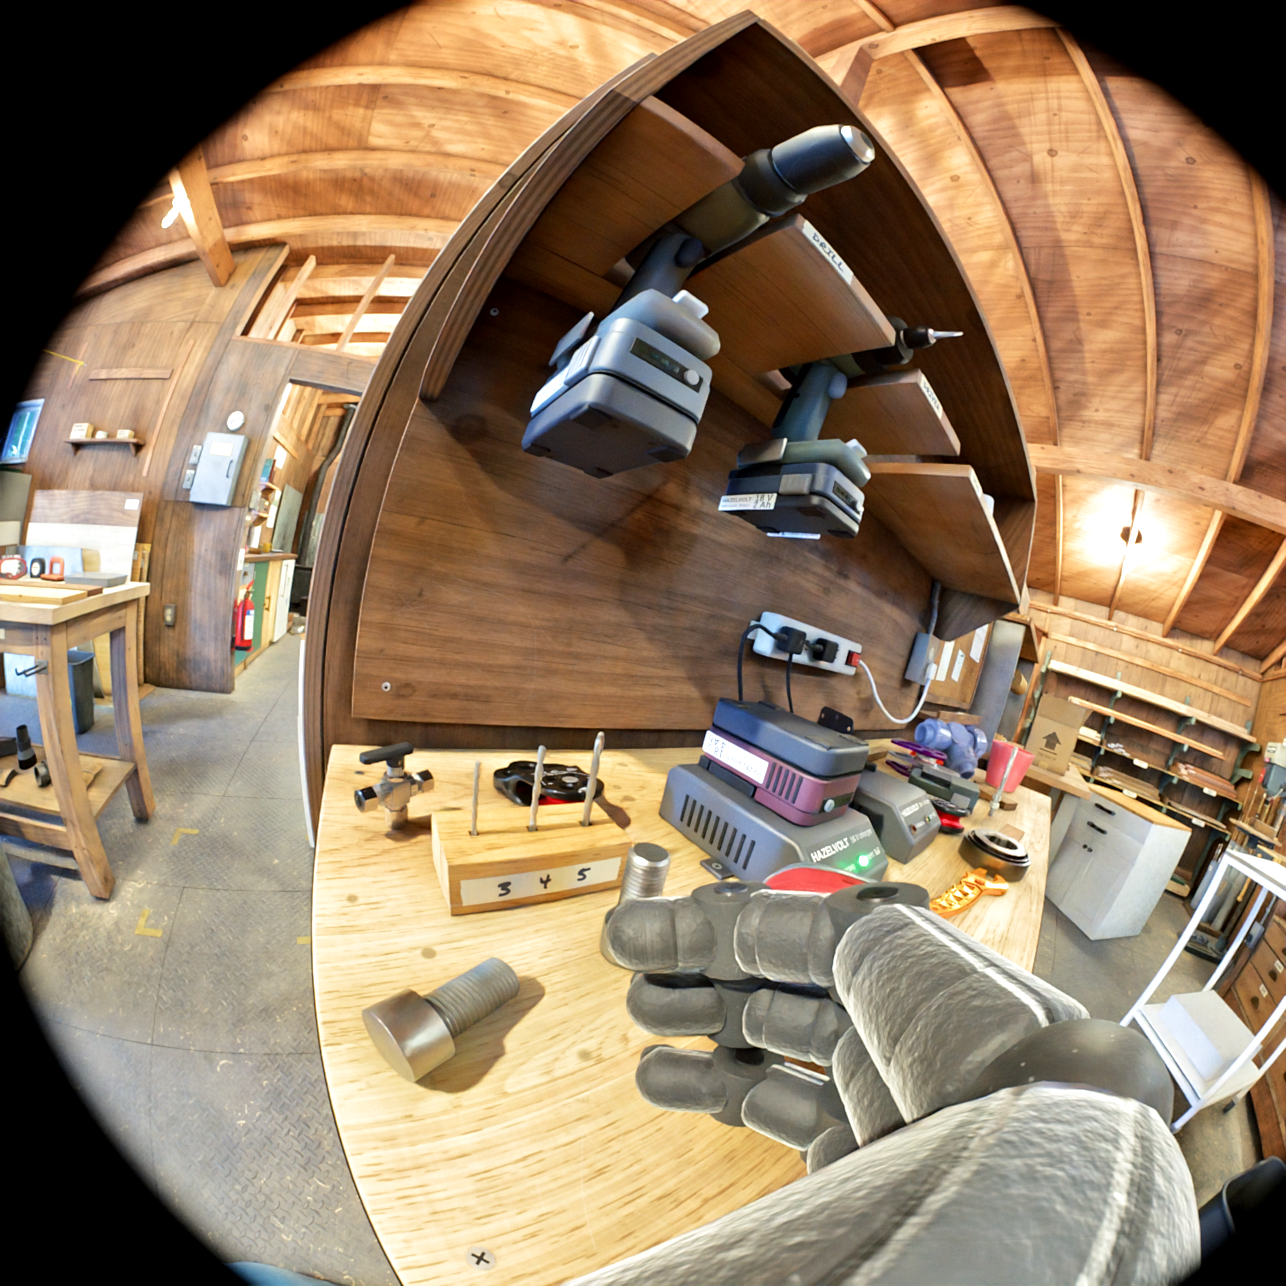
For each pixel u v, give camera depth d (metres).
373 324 2.107
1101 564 2.686
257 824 0.918
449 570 0.297
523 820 0.223
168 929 0.336
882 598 0.799
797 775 0.279
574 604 0.387
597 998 0.153
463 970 0.140
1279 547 0.947
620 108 0.063
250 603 1.567
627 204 0.147
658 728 0.505
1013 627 1.635
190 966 0.323
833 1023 0.057
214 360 0.723
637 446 0.209
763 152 0.108
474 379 0.250
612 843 0.230
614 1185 0.069
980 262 1.096
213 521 1.193
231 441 1.060
